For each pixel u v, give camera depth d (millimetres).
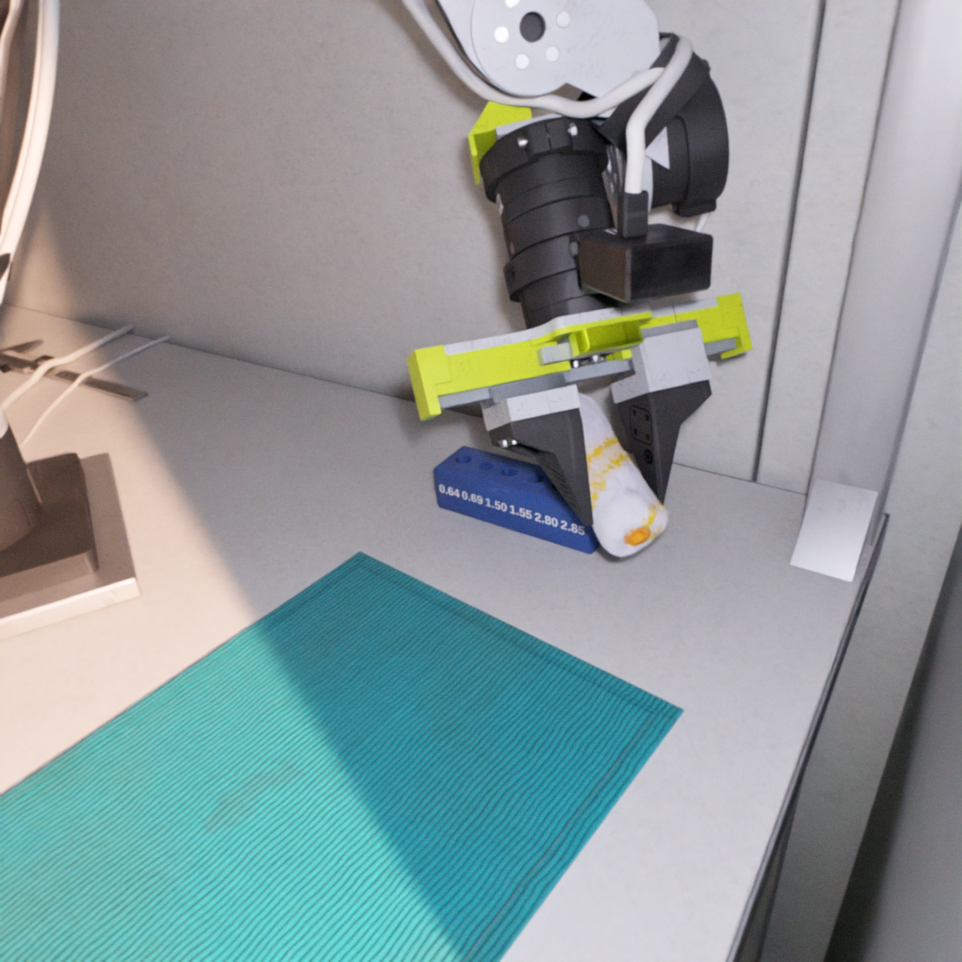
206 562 491
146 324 856
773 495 519
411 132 563
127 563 471
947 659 281
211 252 742
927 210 371
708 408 538
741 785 333
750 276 481
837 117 417
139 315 855
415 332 650
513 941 282
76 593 449
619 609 432
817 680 380
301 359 744
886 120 363
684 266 326
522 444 412
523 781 338
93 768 357
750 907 290
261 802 337
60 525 484
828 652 396
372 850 315
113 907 300
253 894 302
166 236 766
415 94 546
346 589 457
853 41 398
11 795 347
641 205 327
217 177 690
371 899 297
